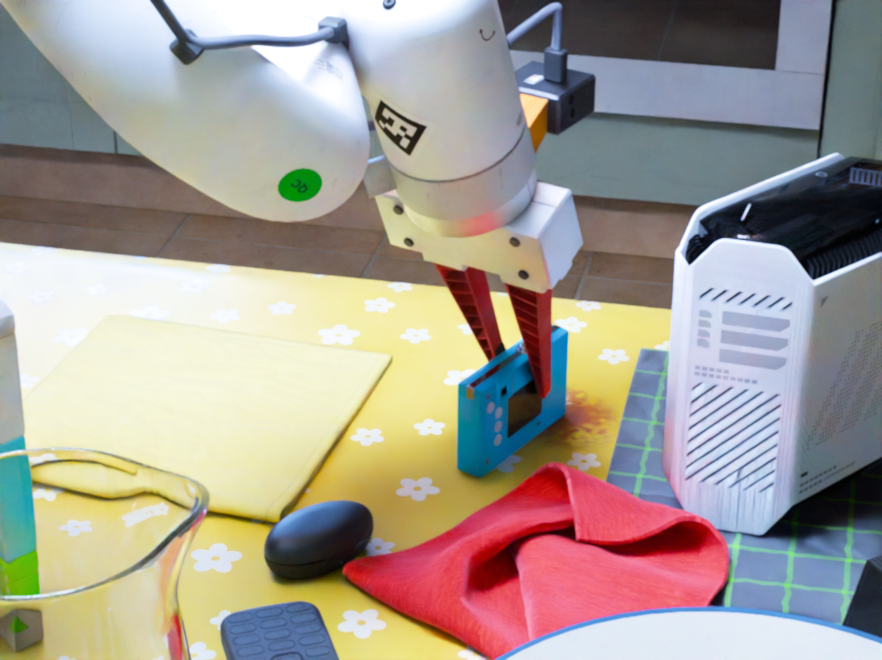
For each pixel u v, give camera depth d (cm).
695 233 103.8
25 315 130.7
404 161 98.5
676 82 284.6
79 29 85.0
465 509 110.2
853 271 101.7
